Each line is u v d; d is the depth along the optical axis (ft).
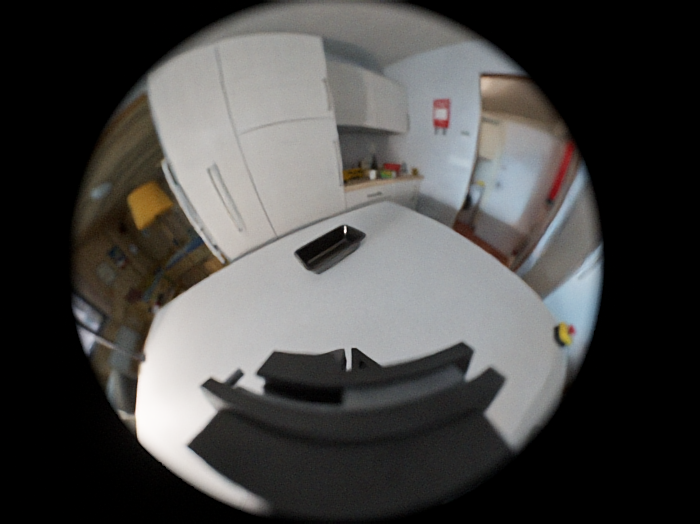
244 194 1.869
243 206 1.984
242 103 0.827
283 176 2.053
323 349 0.815
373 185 3.066
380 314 0.953
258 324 0.997
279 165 1.884
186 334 0.851
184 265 6.391
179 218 6.021
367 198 3.365
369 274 1.263
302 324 0.978
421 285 1.065
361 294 1.116
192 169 1.047
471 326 0.658
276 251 1.785
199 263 7.171
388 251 1.462
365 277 1.244
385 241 1.604
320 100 1.315
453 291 0.934
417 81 1.314
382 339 0.808
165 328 0.848
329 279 1.290
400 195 3.936
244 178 1.700
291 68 0.656
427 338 0.728
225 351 0.783
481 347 0.506
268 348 0.834
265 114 1.151
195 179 1.176
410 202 4.459
